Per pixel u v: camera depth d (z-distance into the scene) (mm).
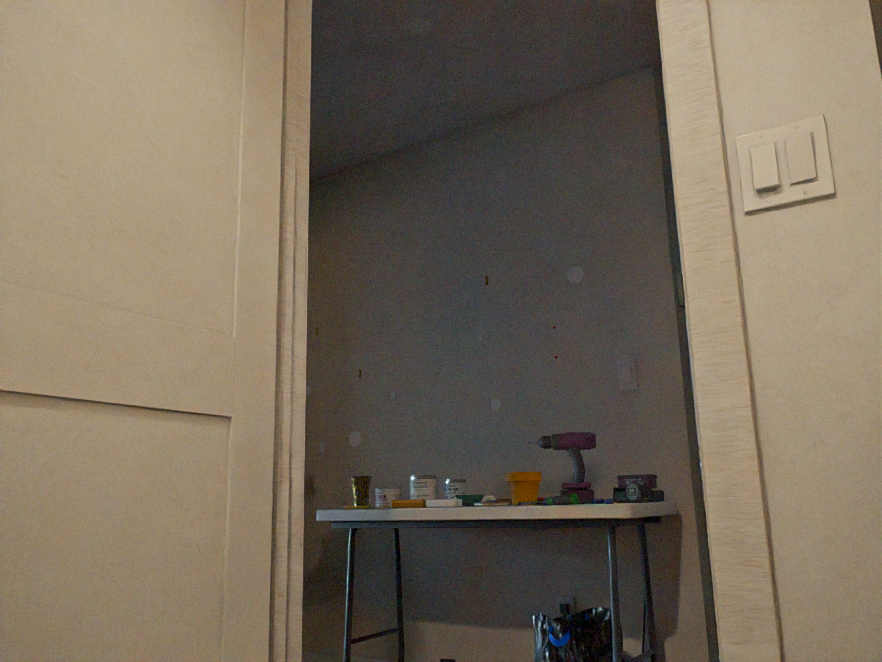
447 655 3015
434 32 2711
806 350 993
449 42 2778
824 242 1003
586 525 2285
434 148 3498
